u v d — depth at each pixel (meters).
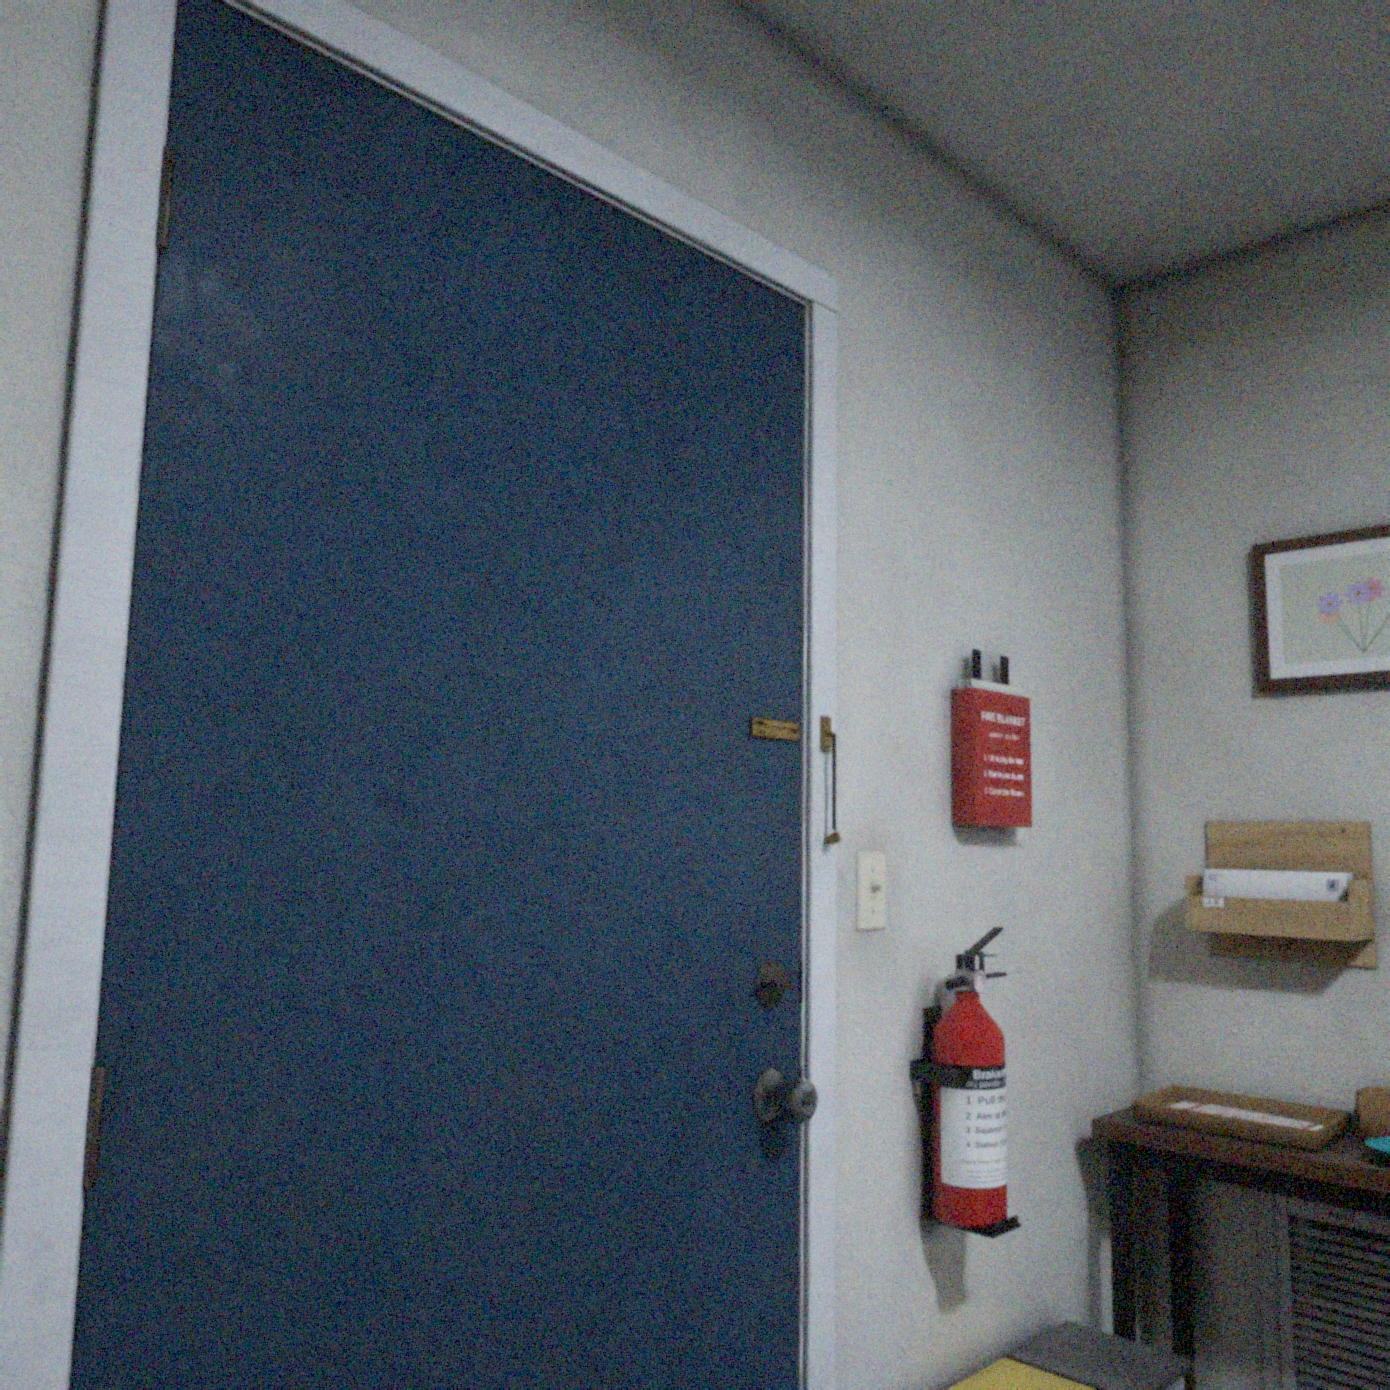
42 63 1.009
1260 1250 2.146
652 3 1.560
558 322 1.404
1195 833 2.305
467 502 1.291
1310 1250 2.094
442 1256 1.199
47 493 0.986
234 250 1.122
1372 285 2.183
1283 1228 2.119
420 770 1.224
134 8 1.057
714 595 1.563
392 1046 1.177
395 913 1.191
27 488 0.975
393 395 1.234
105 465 1.009
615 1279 1.357
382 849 1.186
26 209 0.991
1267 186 2.126
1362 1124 1.954
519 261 1.369
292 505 1.144
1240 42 1.748
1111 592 2.409
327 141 1.201
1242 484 2.311
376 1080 1.162
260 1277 1.066
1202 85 1.848
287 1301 1.082
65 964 0.958
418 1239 1.182
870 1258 1.689
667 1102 1.435
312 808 1.135
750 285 1.664
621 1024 1.392
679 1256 1.430
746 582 1.611
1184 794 2.328
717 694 1.553
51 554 0.985
